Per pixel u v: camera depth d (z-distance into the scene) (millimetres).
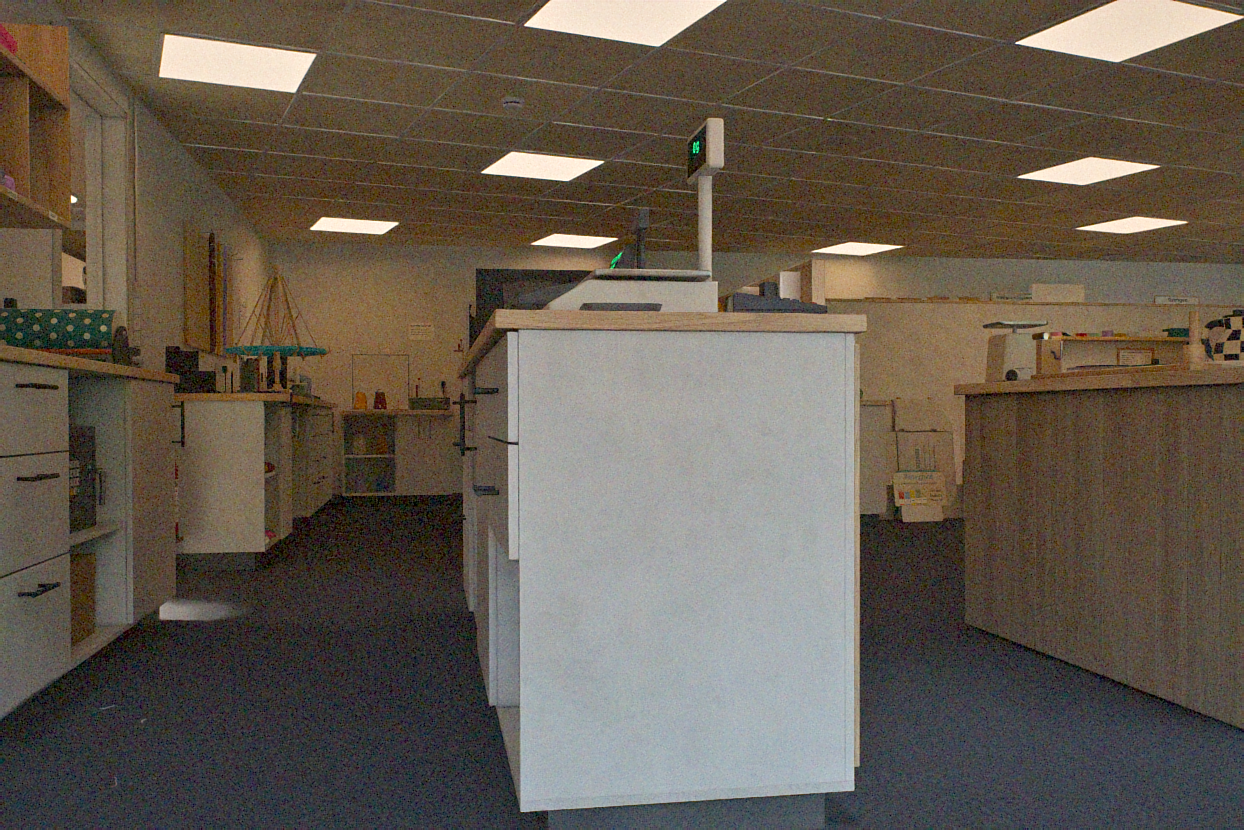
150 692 2959
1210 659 2613
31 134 3303
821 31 4308
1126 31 4293
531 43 4436
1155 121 5645
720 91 5099
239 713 2746
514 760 2052
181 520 5264
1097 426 3048
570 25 4208
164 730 2599
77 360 2832
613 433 1850
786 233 9071
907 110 5427
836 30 4297
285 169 6674
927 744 2469
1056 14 4133
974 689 2964
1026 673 3145
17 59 2906
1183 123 5685
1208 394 2614
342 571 5273
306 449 7160
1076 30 4280
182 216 6099
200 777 2258
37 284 3821
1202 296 10945
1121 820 2003
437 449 9167
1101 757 2372
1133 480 2894
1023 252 10134
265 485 5811
